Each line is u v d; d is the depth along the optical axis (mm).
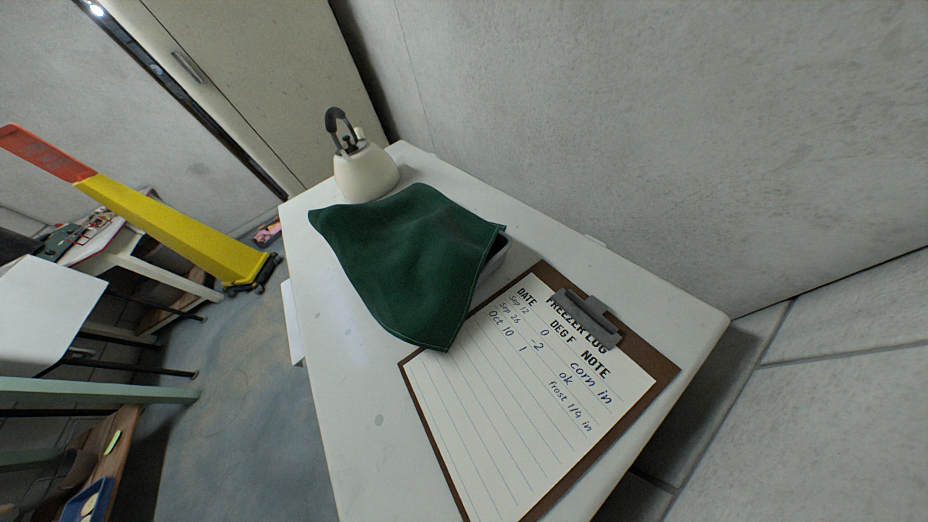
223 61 678
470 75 538
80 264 1189
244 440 1067
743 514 159
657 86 285
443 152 904
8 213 1405
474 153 730
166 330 1693
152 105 1545
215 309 1718
